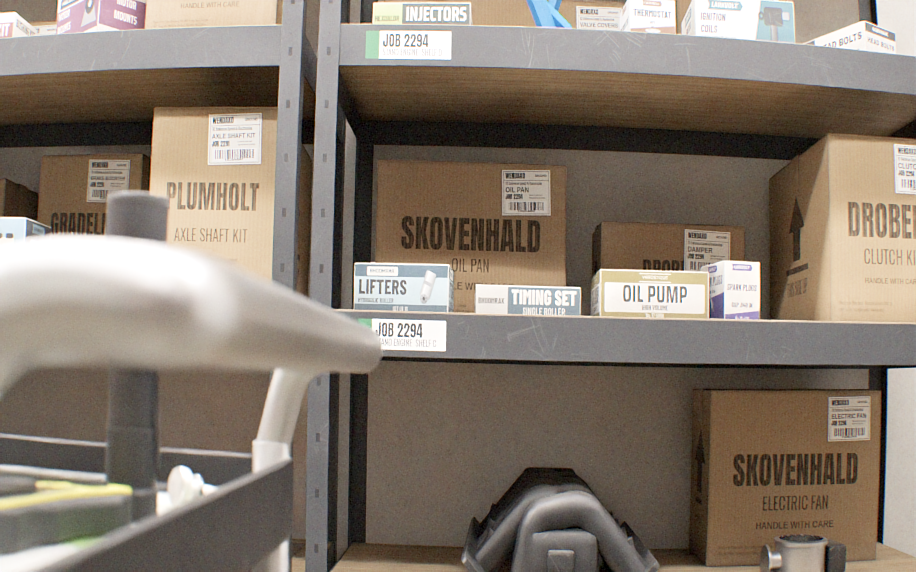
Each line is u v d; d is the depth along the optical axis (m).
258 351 0.254
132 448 0.470
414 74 1.884
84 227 2.019
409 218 1.994
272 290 0.273
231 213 1.733
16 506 0.371
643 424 2.191
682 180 2.222
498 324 1.618
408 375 2.214
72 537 0.404
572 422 2.196
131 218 0.473
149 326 0.200
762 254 2.205
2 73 1.674
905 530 2.153
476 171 2.000
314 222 1.635
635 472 2.185
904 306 1.683
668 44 1.638
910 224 1.692
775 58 1.631
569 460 2.191
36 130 2.272
